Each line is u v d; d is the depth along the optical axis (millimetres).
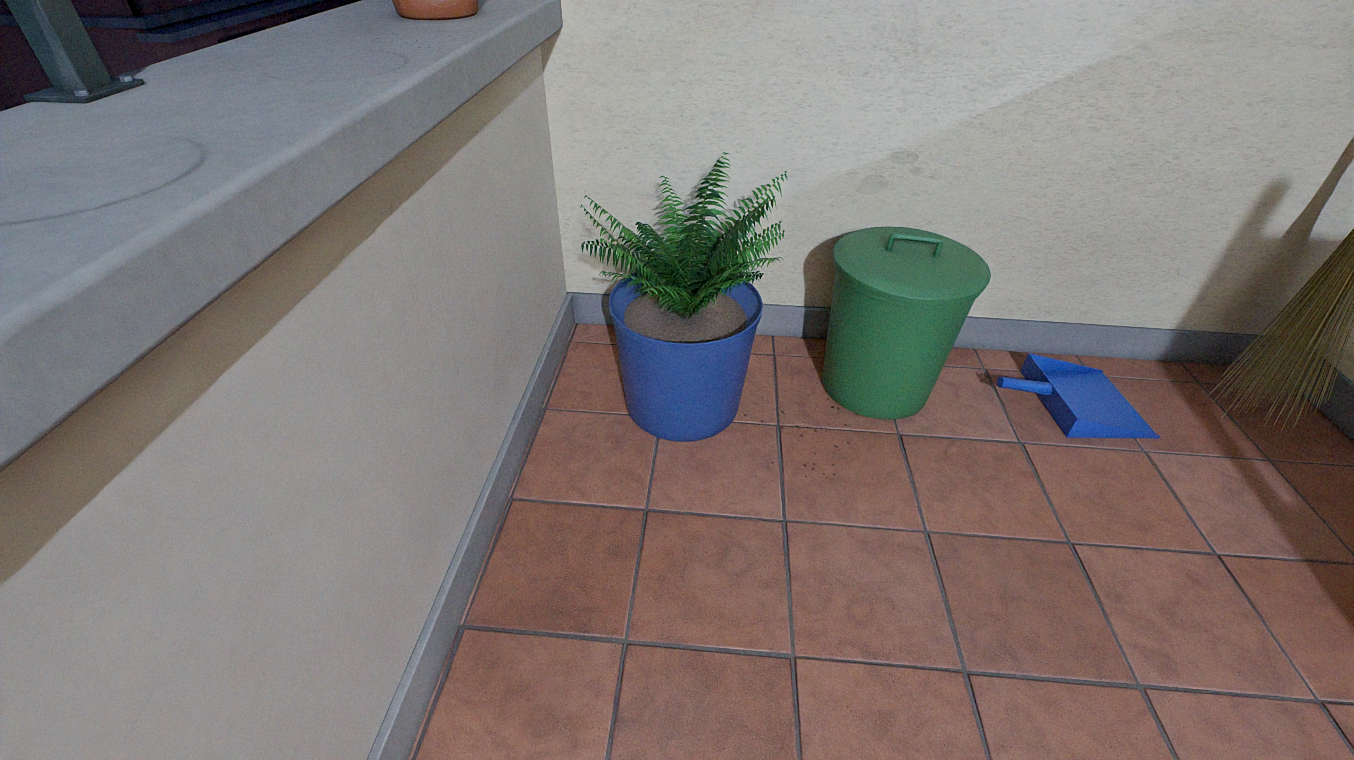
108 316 328
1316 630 969
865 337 1217
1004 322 1493
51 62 541
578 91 1250
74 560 367
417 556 823
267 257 444
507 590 999
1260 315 1436
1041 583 1028
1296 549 1091
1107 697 884
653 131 1288
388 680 766
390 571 753
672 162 1326
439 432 866
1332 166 1216
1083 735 843
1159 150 1227
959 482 1201
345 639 664
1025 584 1026
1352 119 1161
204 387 455
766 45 1169
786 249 1433
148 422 411
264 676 540
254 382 505
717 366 1136
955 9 1106
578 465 1215
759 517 1128
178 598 444
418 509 817
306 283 562
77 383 314
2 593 329
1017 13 1102
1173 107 1175
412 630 823
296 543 572
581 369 1455
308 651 601
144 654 419
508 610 972
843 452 1258
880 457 1249
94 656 383
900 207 1347
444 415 879
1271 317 1437
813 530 1105
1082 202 1306
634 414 1285
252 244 427
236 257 414
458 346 911
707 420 1234
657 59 1200
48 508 350
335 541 634
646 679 892
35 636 347
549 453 1239
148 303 351
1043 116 1206
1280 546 1095
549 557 1049
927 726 848
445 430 885
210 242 391
